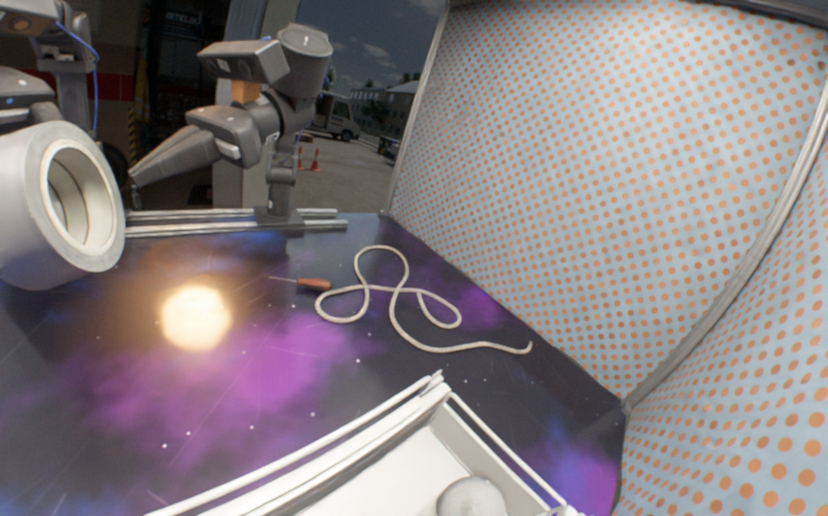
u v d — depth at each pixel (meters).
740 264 0.250
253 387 0.262
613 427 0.345
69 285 0.221
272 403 0.254
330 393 0.297
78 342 0.176
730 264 0.268
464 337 0.488
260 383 0.270
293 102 0.225
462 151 0.720
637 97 0.360
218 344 0.290
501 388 0.389
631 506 0.184
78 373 0.151
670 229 0.353
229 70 0.166
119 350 0.205
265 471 0.102
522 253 0.603
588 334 0.489
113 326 0.223
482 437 0.297
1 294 0.131
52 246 0.066
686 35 0.258
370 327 0.436
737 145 0.240
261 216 0.616
